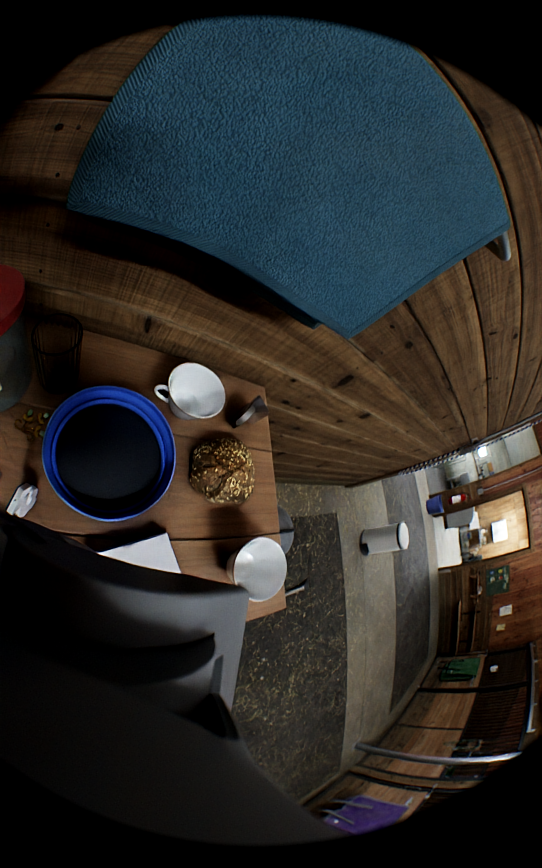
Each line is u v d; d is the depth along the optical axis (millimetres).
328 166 94
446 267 162
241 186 111
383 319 361
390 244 149
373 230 139
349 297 208
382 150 72
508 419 914
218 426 423
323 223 139
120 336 355
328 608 1524
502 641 1627
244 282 243
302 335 402
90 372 305
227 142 77
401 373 519
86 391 269
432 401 667
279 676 1046
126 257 227
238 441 403
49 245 168
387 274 181
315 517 1800
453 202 93
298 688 1057
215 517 355
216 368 473
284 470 1333
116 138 52
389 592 2130
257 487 426
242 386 498
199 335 387
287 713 901
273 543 326
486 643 1908
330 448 1029
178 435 371
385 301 213
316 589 1530
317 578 1577
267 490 438
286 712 903
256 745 643
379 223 132
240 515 383
